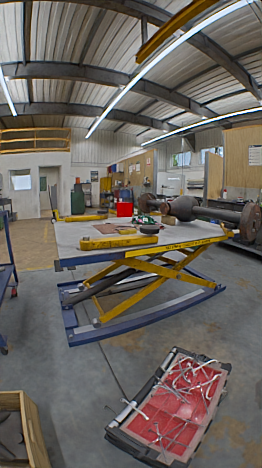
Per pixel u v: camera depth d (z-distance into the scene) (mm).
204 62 2685
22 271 1867
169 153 11077
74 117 7041
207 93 4279
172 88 4367
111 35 2064
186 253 1397
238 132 2576
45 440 314
